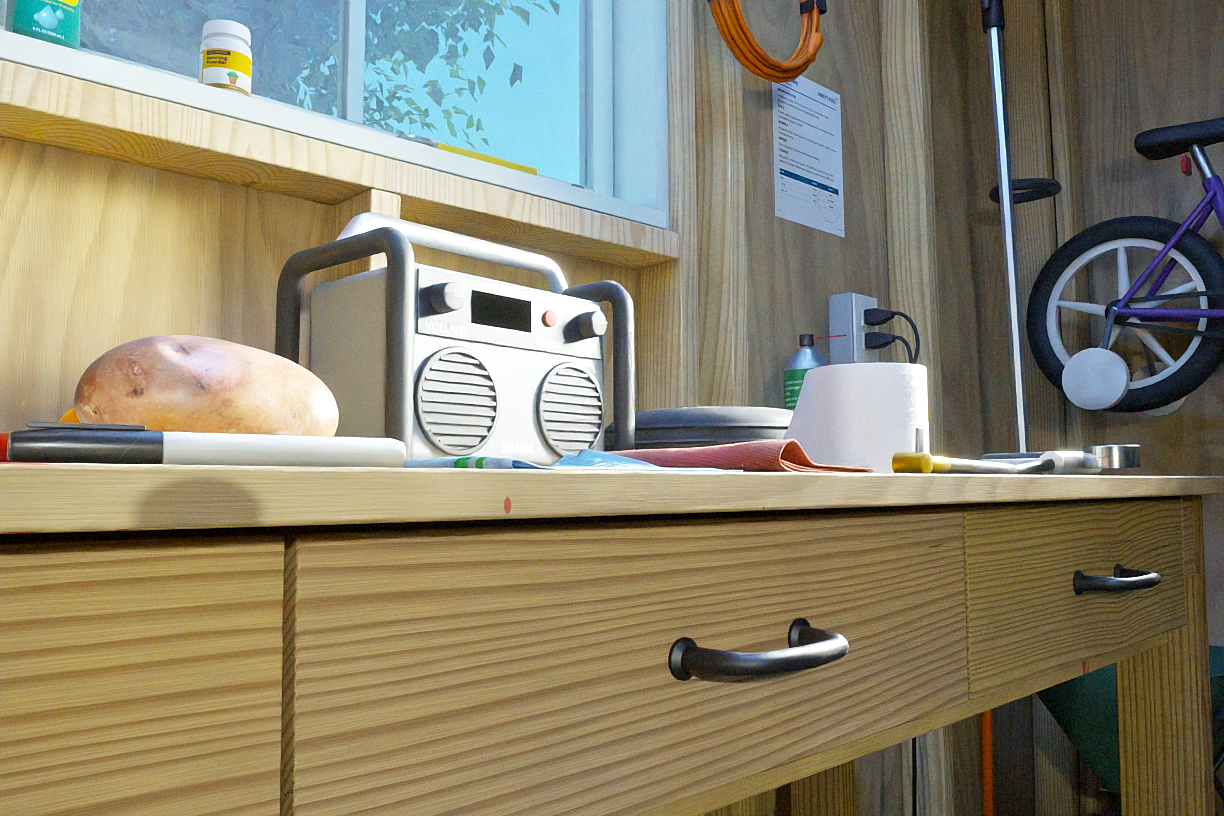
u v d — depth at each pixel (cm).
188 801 30.4
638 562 45.0
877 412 83.0
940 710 63.4
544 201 118.2
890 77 192.5
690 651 45.9
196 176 97.8
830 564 55.7
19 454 30.3
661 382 136.3
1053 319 201.5
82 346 89.4
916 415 84.0
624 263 137.1
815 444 85.6
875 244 188.3
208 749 31.0
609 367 136.3
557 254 131.0
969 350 213.1
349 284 84.8
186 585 30.8
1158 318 191.6
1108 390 174.8
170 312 95.1
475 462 53.8
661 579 46.0
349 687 34.5
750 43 136.7
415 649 36.5
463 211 110.8
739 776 49.0
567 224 120.6
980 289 218.9
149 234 94.2
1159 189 220.9
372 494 32.3
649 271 139.3
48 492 25.6
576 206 122.5
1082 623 80.9
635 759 44.0
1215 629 207.8
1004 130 178.4
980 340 217.1
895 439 82.9
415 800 36.0
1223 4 212.7
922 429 68.5
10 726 27.2
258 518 29.6
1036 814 221.4
